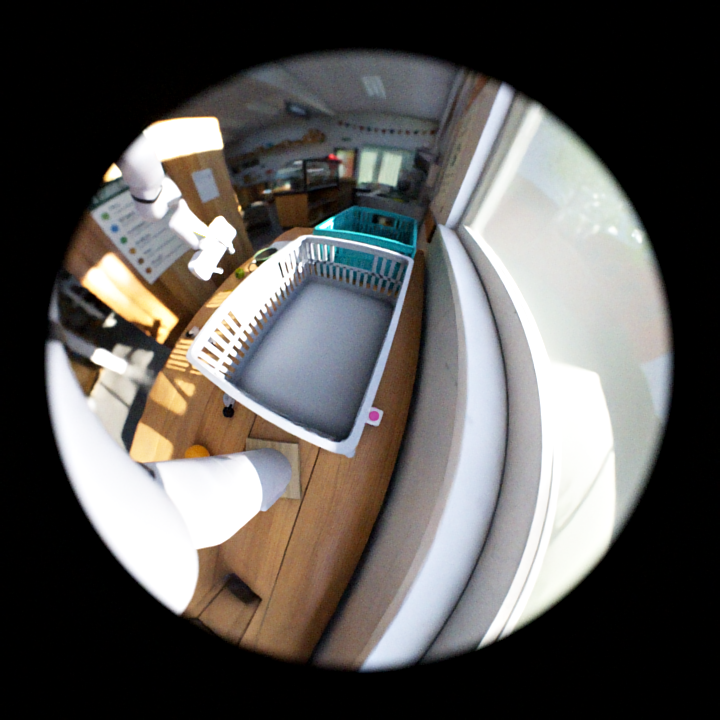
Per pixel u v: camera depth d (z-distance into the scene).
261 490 0.130
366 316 0.427
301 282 0.436
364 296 0.461
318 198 2.502
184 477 0.064
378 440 0.301
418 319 0.450
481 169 0.193
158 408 0.235
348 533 0.202
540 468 0.068
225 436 0.258
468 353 0.170
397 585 0.077
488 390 0.150
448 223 0.421
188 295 0.918
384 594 0.075
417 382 0.399
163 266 0.556
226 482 0.089
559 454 0.071
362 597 0.092
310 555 0.165
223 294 0.438
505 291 0.185
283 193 1.630
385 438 0.304
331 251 0.358
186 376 0.297
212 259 0.301
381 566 0.129
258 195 4.198
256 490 0.120
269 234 2.260
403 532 0.153
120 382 0.708
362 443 0.296
